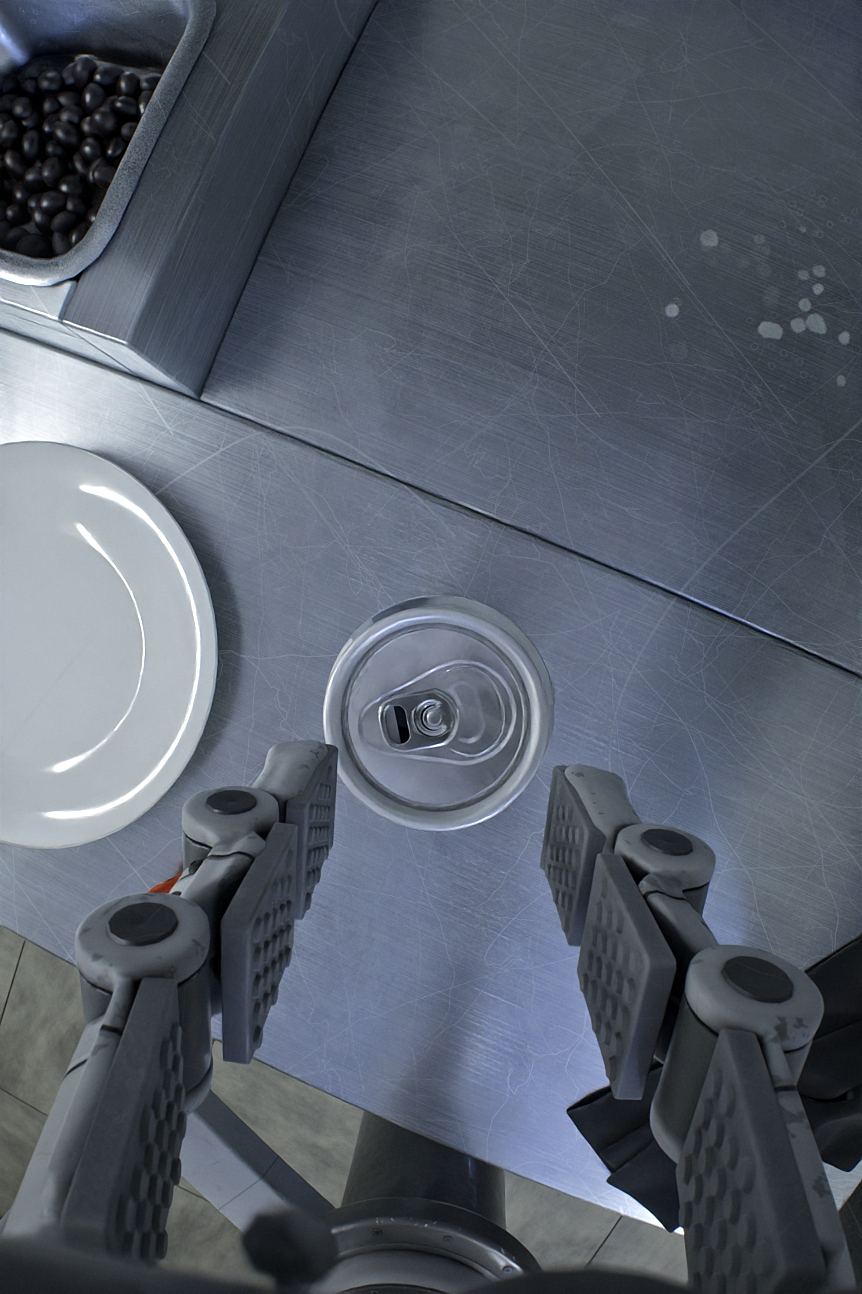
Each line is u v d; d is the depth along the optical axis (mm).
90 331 273
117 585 345
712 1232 55
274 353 336
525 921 339
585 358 319
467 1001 344
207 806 105
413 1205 364
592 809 115
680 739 325
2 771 357
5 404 355
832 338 305
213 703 351
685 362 314
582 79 310
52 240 331
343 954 351
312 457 337
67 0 280
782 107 299
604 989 92
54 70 320
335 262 330
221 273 312
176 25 282
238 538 344
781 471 312
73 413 351
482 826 338
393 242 326
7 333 353
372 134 324
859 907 318
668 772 326
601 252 315
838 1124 313
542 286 319
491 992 343
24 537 350
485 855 339
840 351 305
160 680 342
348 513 337
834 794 317
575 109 312
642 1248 1259
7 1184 1430
